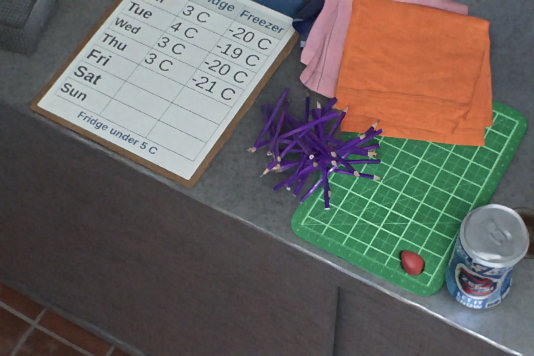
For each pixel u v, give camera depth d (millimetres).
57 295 1991
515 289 1259
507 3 1469
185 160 1348
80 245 1746
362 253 1283
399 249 1285
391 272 1270
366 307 1458
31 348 2210
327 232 1297
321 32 1420
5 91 1408
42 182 1634
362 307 1464
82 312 1991
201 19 1457
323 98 1395
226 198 1325
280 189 1330
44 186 1642
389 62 1397
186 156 1351
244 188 1331
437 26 1421
